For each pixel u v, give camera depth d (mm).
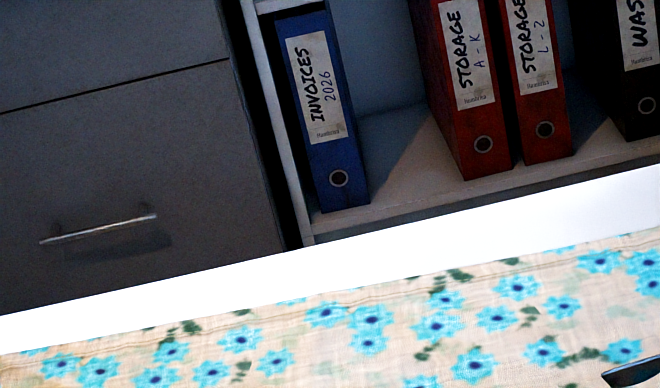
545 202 511
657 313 428
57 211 1725
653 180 507
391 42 2088
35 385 472
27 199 1713
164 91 1659
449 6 1747
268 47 1845
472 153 1852
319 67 1772
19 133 1668
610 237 476
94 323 504
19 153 1681
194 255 1772
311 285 495
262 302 492
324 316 472
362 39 2082
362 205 1875
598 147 1873
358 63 2100
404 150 2002
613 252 467
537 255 477
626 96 1831
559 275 462
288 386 439
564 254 473
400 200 1865
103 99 1657
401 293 475
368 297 477
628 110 1842
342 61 2071
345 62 2097
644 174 513
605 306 438
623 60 1805
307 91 1788
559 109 1831
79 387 465
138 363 471
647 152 1850
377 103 2135
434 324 452
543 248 482
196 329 483
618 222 486
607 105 1943
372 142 2050
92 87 1648
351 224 1863
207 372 456
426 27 1867
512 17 1763
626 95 1831
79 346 490
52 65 1629
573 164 1849
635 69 1813
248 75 1922
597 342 421
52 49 1620
